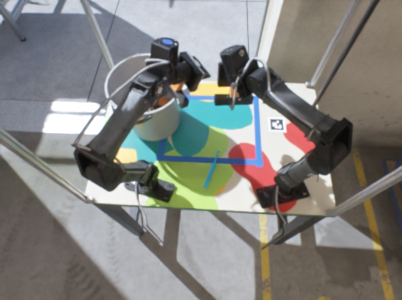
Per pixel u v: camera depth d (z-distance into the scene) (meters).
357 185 1.835
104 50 1.117
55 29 2.679
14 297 1.579
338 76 1.368
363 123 1.717
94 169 0.655
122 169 0.675
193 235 1.713
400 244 1.651
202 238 1.703
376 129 1.767
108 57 1.150
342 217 1.738
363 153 1.946
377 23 1.092
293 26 1.130
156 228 1.741
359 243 1.660
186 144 1.111
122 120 0.636
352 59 1.265
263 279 1.583
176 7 2.785
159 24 2.669
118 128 0.630
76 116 2.171
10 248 1.710
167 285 1.584
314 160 0.648
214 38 2.553
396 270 1.585
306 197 0.985
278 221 1.534
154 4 2.819
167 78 0.694
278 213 0.975
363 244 1.656
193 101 1.214
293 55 1.267
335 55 1.251
